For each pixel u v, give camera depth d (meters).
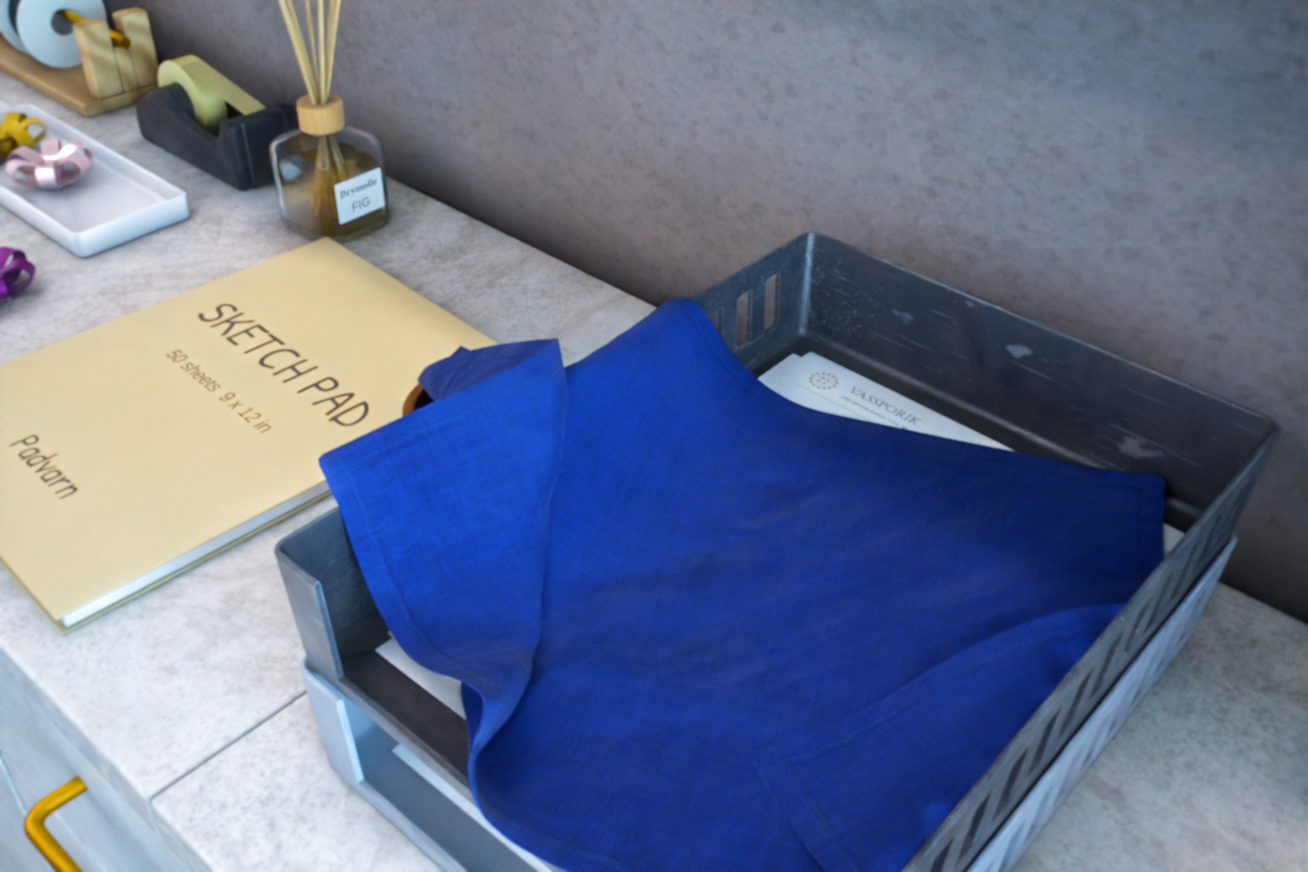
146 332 0.803
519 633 0.510
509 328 0.836
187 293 0.841
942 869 0.410
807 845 0.436
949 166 0.676
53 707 0.587
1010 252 0.674
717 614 0.530
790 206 0.764
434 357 0.787
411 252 0.914
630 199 0.857
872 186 0.716
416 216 0.957
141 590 0.636
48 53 1.126
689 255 0.842
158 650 0.607
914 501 0.590
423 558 0.515
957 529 0.574
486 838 0.522
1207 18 0.554
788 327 0.701
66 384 0.757
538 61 0.857
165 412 0.737
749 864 0.435
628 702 0.491
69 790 0.682
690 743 0.476
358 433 0.724
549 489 0.542
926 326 0.654
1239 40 0.549
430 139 0.980
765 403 0.639
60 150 1.000
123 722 0.572
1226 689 0.599
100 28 1.062
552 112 0.871
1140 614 0.492
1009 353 0.627
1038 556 0.561
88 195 0.969
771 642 0.518
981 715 0.467
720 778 0.463
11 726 0.765
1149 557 0.562
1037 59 0.616
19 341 0.814
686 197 0.820
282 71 1.079
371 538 0.504
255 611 0.628
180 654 0.605
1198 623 0.633
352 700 0.494
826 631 0.523
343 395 0.753
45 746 0.717
